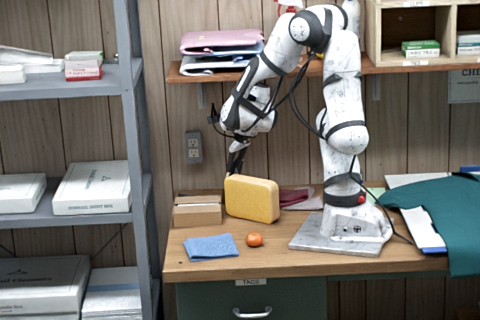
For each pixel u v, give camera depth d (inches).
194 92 128.92
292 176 133.13
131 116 113.00
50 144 131.21
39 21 125.48
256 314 109.42
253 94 118.10
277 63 111.14
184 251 112.73
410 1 115.30
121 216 117.41
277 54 110.64
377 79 126.91
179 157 132.03
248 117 115.18
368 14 122.02
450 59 117.59
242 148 124.64
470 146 131.88
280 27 109.62
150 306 121.51
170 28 125.95
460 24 125.46
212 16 125.47
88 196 117.82
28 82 115.48
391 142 131.58
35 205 120.30
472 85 128.82
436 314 140.64
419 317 140.78
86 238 136.00
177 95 129.04
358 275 109.86
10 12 125.04
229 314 111.18
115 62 123.01
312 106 129.74
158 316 139.57
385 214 120.72
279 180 133.31
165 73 128.00
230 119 114.78
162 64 127.58
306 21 104.49
